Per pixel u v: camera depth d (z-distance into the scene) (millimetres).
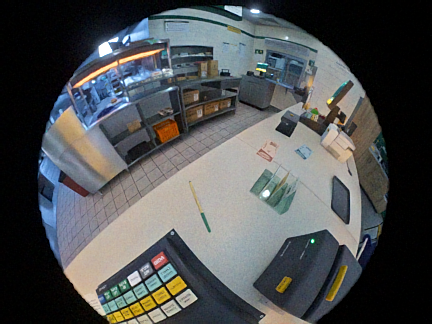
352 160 429
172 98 1300
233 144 403
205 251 213
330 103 342
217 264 197
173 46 890
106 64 391
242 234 233
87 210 1043
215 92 2014
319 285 68
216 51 1448
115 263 171
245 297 153
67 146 496
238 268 192
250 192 293
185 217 254
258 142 417
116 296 97
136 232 224
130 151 1404
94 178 967
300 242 157
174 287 125
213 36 1095
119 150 1262
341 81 398
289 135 449
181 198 281
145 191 1278
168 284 129
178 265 159
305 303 57
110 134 1047
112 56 362
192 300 110
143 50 543
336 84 486
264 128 484
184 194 287
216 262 200
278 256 185
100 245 187
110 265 164
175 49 1035
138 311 83
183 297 113
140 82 765
